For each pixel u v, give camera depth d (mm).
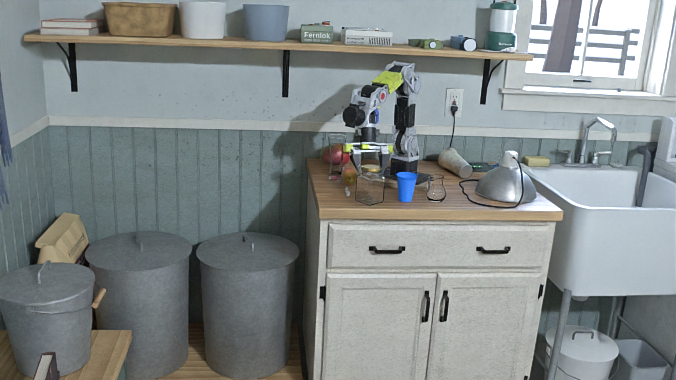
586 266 2096
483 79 2445
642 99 2514
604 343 2325
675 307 2405
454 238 1979
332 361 2064
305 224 2548
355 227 1934
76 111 2310
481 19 2378
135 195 2432
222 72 2329
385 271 2008
